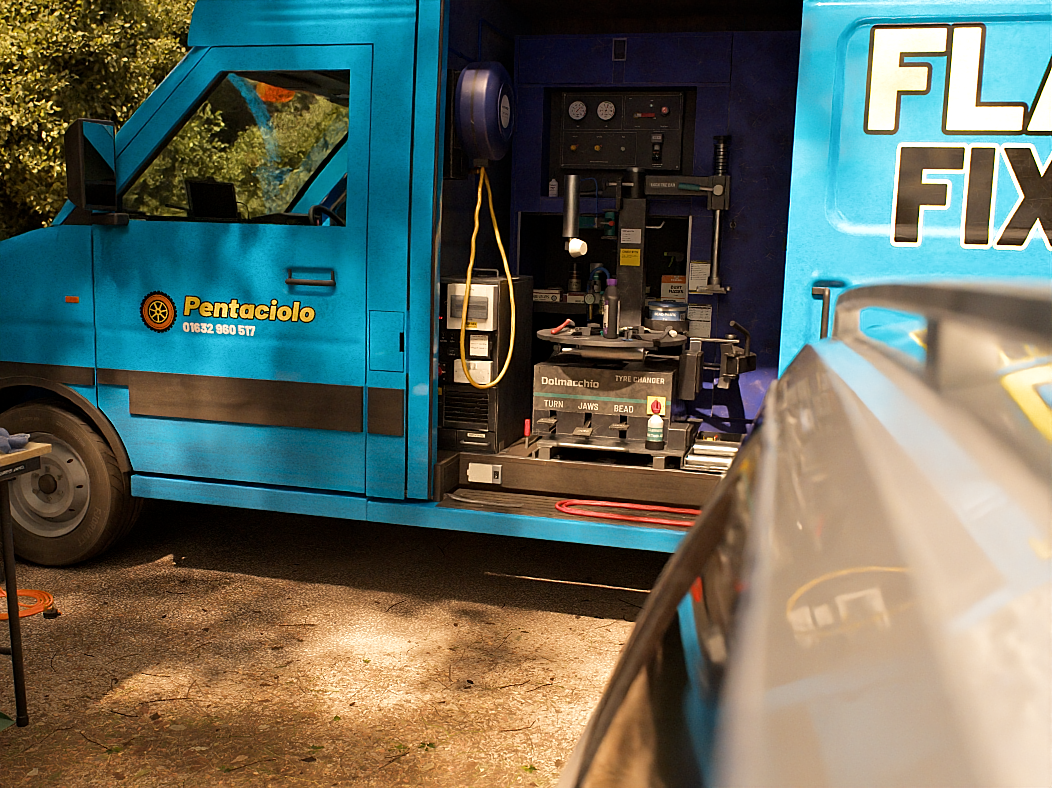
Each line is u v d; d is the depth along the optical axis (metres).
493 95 3.777
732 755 0.239
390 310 3.746
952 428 0.369
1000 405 0.390
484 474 4.052
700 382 4.190
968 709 0.154
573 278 5.196
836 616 0.251
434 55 3.649
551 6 4.930
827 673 0.226
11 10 29.942
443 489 3.926
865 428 0.424
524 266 5.001
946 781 0.144
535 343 5.311
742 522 0.531
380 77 3.672
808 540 0.346
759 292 4.524
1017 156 3.090
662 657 0.838
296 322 3.847
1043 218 3.086
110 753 2.858
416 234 3.716
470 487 4.269
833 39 3.184
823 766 0.189
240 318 3.903
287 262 3.822
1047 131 3.065
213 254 3.894
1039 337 0.269
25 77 28.424
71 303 4.081
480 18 4.485
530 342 4.487
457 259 4.443
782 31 4.352
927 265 3.167
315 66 3.735
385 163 3.690
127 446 4.107
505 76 3.891
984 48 3.092
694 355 4.131
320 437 3.888
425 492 3.843
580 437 4.089
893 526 0.263
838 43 3.182
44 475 4.303
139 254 3.974
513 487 4.051
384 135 3.683
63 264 4.065
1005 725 0.149
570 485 3.991
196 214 4.448
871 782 0.166
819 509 0.367
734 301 4.557
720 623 0.387
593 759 0.883
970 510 0.261
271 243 3.830
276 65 3.772
